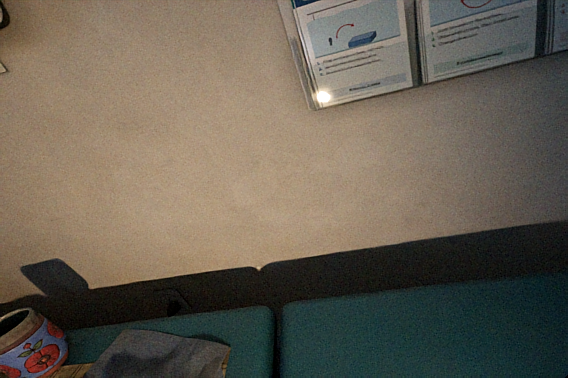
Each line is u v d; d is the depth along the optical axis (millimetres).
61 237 609
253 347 371
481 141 452
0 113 452
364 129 447
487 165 476
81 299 737
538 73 393
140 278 681
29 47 395
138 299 731
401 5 341
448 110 425
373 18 349
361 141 459
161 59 398
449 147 460
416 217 545
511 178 489
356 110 430
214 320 433
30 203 557
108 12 368
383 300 391
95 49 393
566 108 419
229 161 488
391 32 354
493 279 383
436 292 382
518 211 529
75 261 652
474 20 344
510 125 436
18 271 678
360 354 327
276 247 604
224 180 511
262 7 359
